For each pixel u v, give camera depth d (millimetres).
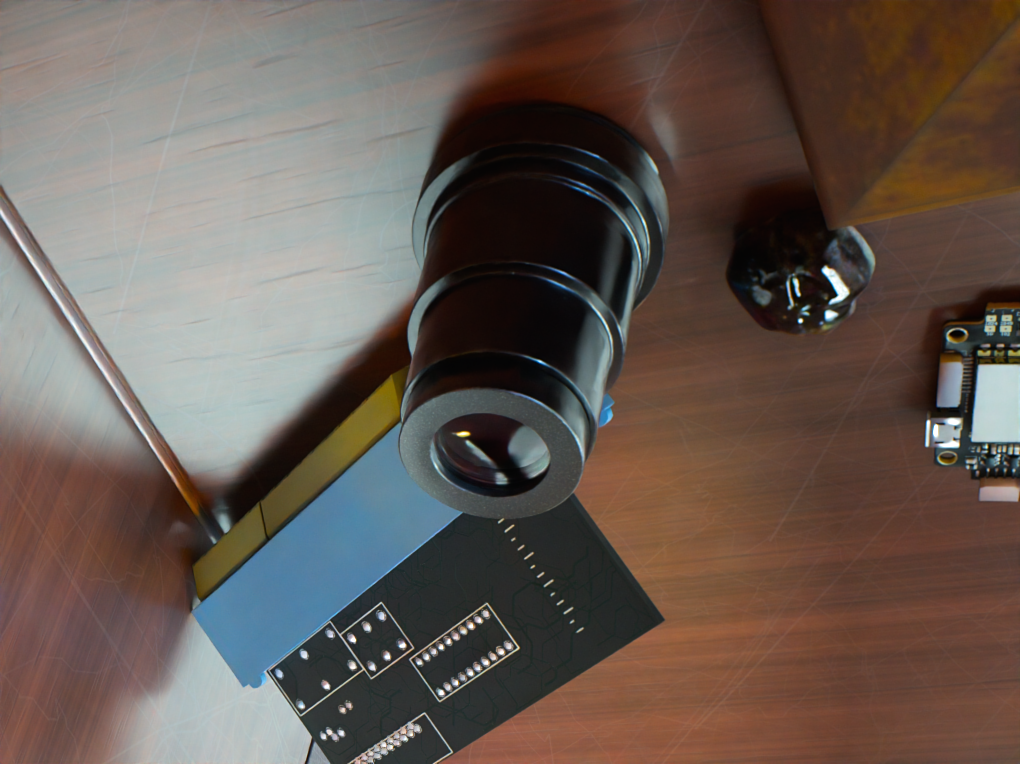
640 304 315
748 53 283
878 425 336
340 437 361
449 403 277
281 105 319
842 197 272
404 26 299
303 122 321
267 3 303
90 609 376
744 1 277
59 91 331
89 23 317
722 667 404
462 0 292
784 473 352
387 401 347
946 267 304
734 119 294
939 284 307
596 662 336
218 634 407
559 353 277
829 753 417
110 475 386
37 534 362
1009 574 355
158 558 401
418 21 297
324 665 391
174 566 406
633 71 292
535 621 343
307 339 363
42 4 317
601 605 330
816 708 406
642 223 301
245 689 430
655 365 341
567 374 276
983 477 333
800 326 305
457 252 292
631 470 364
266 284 354
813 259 295
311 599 380
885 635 380
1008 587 358
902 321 315
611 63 292
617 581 325
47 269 372
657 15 283
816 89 259
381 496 354
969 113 253
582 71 295
